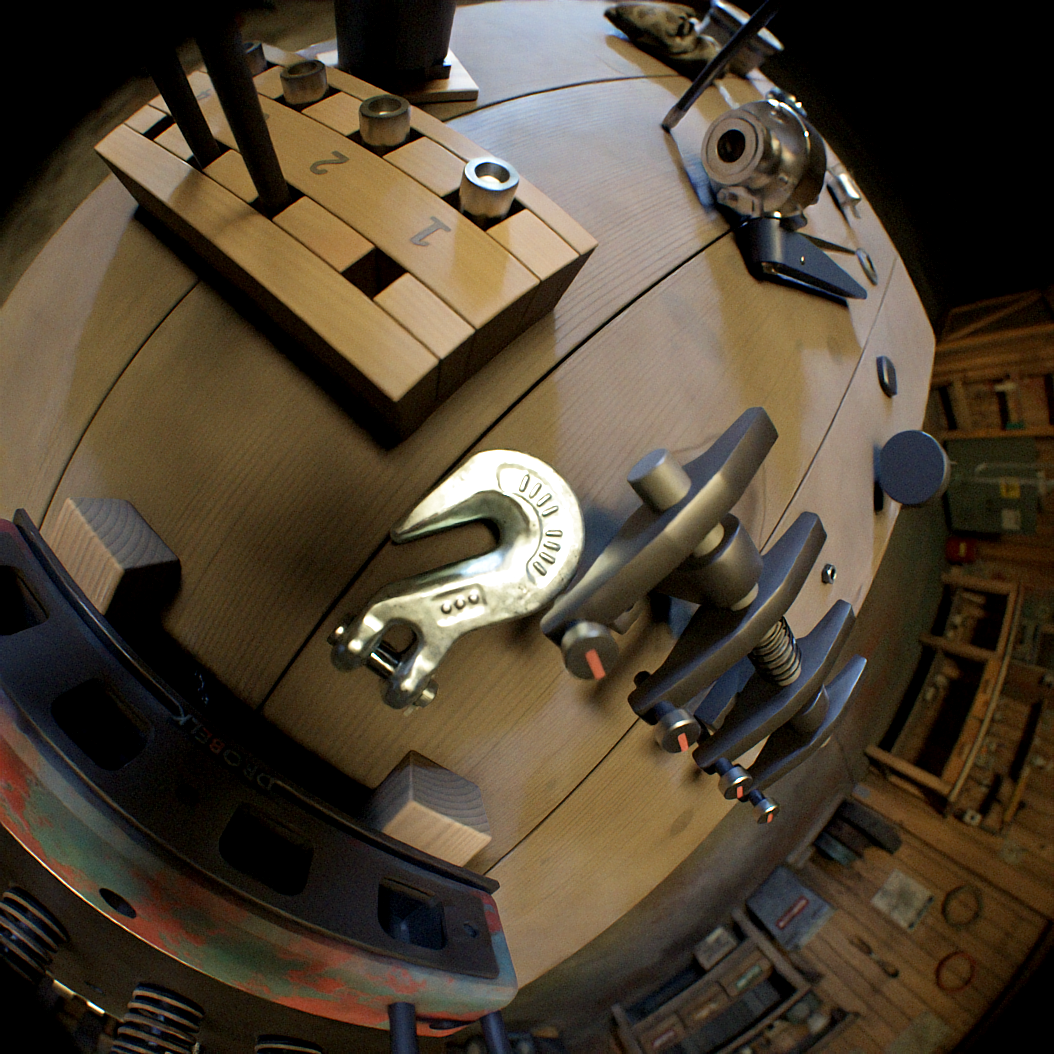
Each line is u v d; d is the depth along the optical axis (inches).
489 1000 2.76
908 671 82.09
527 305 3.87
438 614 4.68
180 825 2.04
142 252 2.74
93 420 3.19
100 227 2.08
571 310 5.22
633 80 4.24
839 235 7.05
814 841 73.35
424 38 1.97
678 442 6.16
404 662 4.75
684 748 4.22
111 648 2.77
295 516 4.64
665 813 7.74
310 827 3.36
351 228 2.72
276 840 3.14
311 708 5.10
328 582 4.92
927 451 6.47
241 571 4.50
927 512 71.97
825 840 70.63
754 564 4.09
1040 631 46.20
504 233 3.16
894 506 9.27
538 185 4.57
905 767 63.63
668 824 7.88
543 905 7.27
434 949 3.13
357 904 2.85
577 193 4.78
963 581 73.21
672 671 4.79
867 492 8.47
